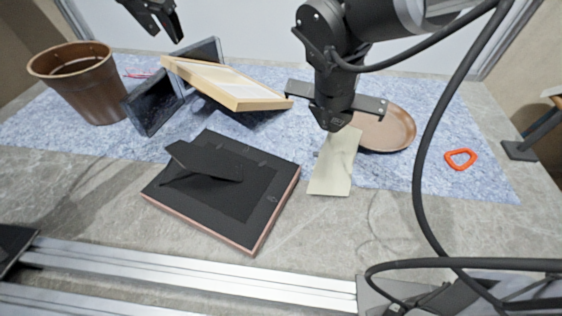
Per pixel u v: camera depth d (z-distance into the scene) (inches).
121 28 32.45
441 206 19.01
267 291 13.59
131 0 15.98
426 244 17.04
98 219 17.87
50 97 27.09
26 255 14.64
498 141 23.76
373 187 20.02
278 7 27.92
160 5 15.66
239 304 14.52
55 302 13.09
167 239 16.99
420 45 4.68
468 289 8.61
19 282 15.10
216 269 14.30
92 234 17.13
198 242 16.89
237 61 32.89
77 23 31.86
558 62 39.29
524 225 18.09
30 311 12.81
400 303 9.38
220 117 25.36
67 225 17.53
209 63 27.56
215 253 16.42
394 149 21.19
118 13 30.92
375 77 30.78
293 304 13.47
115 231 17.30
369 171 21.08
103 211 18.29
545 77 41.42
